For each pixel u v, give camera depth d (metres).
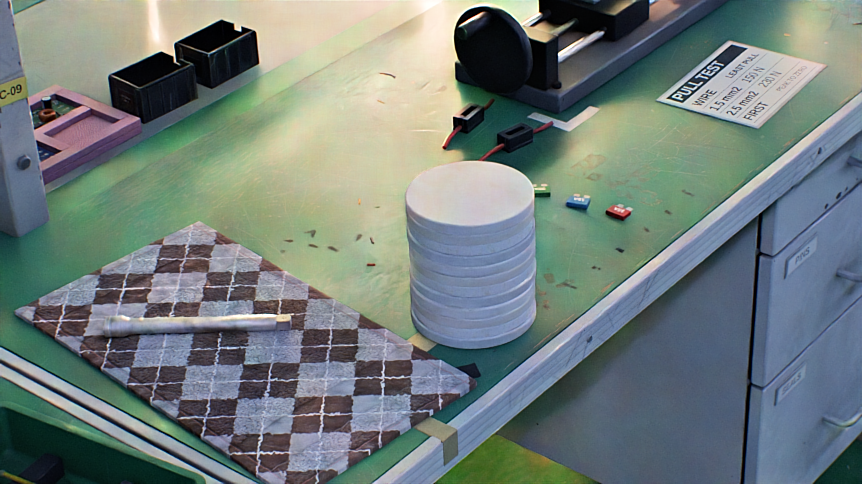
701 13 1.949
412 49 1.921
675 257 1.576
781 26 1.935
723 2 1.980
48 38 1.977
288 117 1.805
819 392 2.108
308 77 1.876
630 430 2.136
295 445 1.364
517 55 1.754
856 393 2.206
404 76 1.870
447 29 1.958
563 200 1.654
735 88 1.819
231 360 1.458
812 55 1.876
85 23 2.006
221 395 1.420
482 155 1.728
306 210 1.655
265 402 1.410
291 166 1.723
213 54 1.848
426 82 1.857
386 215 1.643
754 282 1.933
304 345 1.471
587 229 1.611
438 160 1.723
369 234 1.617
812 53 1.880
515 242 1.433
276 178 1.705
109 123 1.793
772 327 1.939
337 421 1.387
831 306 2.052
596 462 2.200
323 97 1.838
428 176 1.474
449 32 1.952
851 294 2.088
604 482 2.207
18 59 1.567
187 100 1.837
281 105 1.827
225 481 1.342
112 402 1.424
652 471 2.144
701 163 1.700
